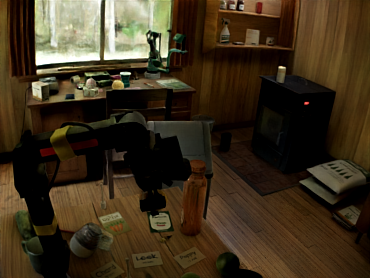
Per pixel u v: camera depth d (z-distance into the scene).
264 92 3.065
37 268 0.802
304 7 3.252
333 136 3.159
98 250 0.955
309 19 3.221
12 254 0.868
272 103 2.936
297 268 1.846
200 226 1.066
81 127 0.623
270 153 3.052
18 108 2.640
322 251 1.989
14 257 0.859
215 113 3.660
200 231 1.085
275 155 2.987
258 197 2.575
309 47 3.299
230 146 3.392
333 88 3.081
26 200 0.634
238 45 3.197
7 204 2.161
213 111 3.636
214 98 3.569
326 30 3.035
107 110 1.858
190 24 2.973
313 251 1.992
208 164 1.663
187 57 3.110
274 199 2.560
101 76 2.617
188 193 0.994
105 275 0.860
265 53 3.635
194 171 0.967
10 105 2.593
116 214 1.129
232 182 2.764
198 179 0.981
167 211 1.175
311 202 2.537
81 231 0.893
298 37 3.425
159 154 0.644
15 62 2.398
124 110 1.898
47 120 2.214
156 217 1.135
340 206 2.491
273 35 3.567
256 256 1.948
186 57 3.115
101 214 1.123
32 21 2.326
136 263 0.920
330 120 3.174
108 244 0.947
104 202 1.149
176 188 1.324
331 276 1.763
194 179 0.980
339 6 2.809
